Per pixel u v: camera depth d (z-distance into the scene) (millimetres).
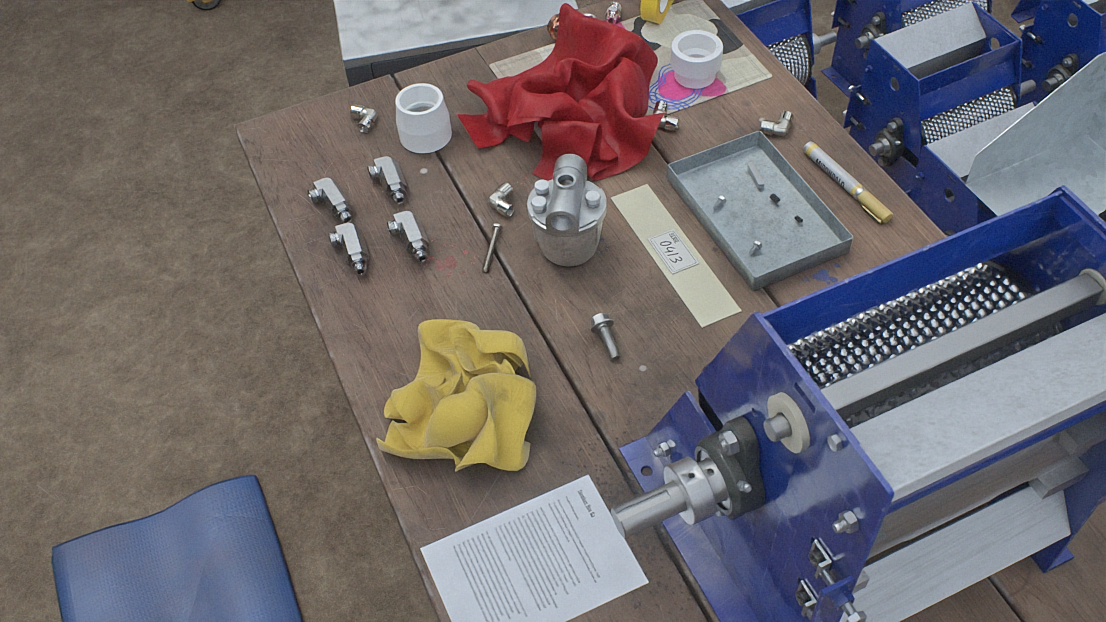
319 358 2218
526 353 1156
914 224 1247
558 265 1231
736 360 779
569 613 975
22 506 2033
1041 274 833
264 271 2371
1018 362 735
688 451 966
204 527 1950
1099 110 1959
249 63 2819
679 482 819
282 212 1301
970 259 790
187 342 2258
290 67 2802
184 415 2145
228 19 2940
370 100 1421
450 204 1298
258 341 2252
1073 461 870
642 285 1208
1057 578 977
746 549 916
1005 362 740
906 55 2224
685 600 979
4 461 2096
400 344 1171
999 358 811
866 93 2298
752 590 943
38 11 2999
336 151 1363
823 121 1360
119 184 2559
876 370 737
